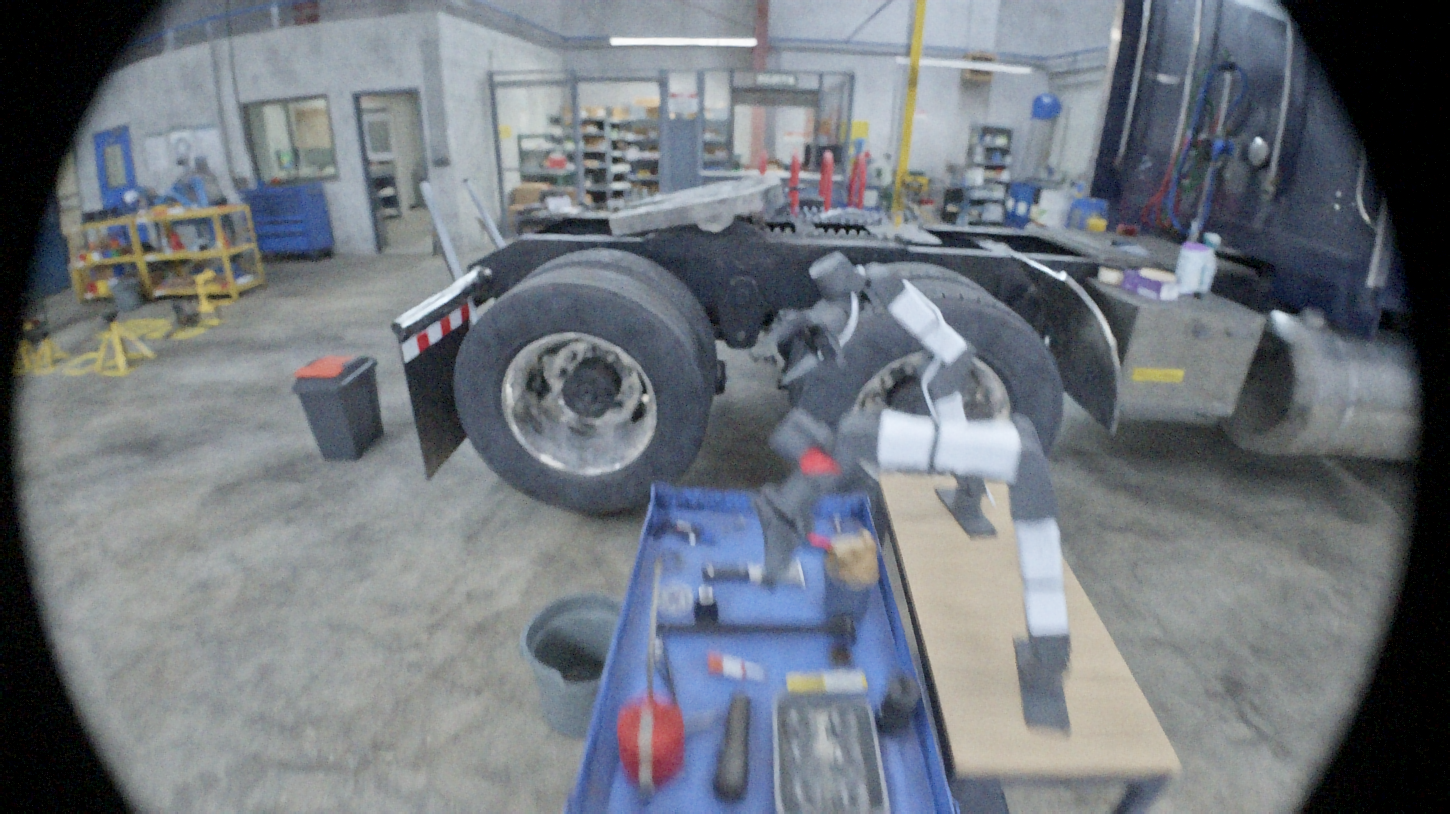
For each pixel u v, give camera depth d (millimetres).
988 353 2102
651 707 737
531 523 2640
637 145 10505
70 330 5177
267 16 11267
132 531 2430
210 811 1375
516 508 2740
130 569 2205
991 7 10745
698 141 8488
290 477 2909
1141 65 3447
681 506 1320
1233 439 2664
